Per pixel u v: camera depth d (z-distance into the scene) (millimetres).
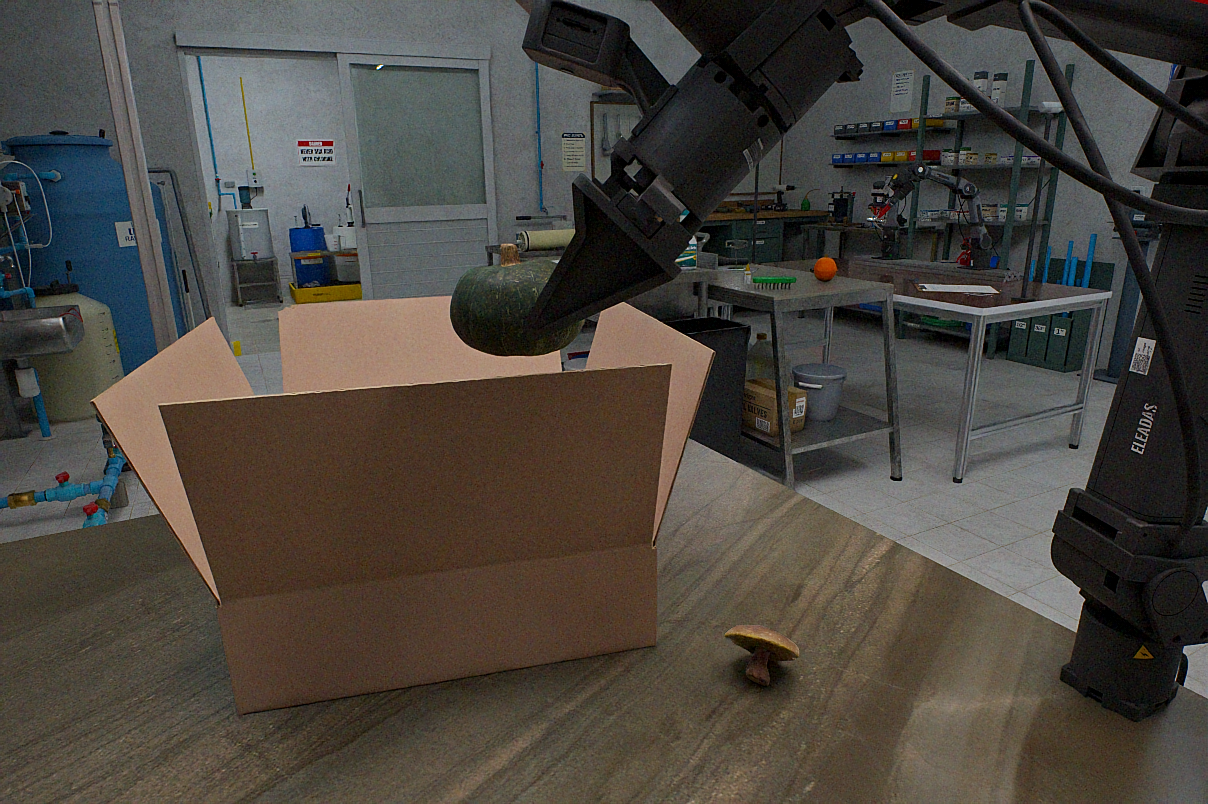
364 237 5440
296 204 8095
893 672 537
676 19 344
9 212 3222
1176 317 424
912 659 551
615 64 347
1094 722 482
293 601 490
